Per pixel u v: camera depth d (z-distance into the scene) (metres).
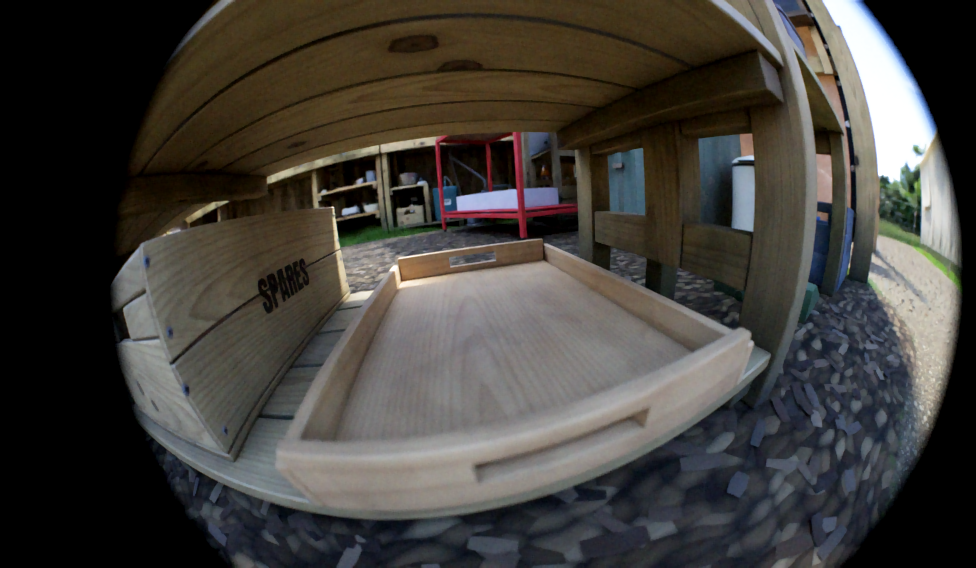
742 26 0.079
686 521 0.112
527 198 1.346
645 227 0.353
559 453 0.113
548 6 0.103
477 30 0.125
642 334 0.238
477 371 0.202
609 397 0.110
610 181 1.239
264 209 1.921
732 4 0.106
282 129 0.171
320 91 0.140
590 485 0.166
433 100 0.245
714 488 0.132
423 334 0.263
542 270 0.467
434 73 0.183
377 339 0.251
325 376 0.138
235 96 0.068
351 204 2.353
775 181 0.158
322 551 0.067
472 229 1.925
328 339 0.262
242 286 0.137
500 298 0.352
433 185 2.611
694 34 0.110
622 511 0.137
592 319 0.277
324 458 0.068
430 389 0.179
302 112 0.160
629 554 0.099
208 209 1.135
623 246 0.418
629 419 0.130
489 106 0.296
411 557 0.094
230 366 0.100
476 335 0.259
